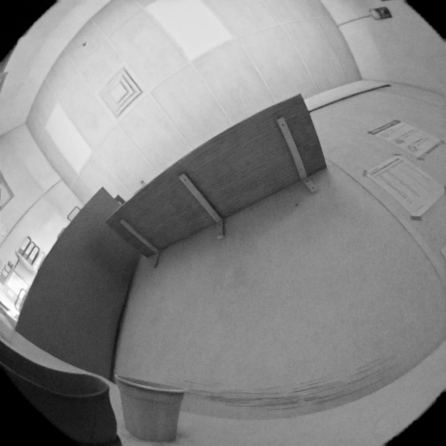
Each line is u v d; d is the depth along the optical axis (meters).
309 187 0.598
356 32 0.754
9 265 0.702
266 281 0.452
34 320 0.222
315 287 0.363
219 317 0.439
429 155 0.321
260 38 1.208
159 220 0.756
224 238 0.681
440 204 0.230
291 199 0.629
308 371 0.226
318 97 1.502
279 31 1.124
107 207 0.855
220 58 1.377
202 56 1.344
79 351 0.329
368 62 1.029
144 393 0.090
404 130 0.476
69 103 1.310
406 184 0.353
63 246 0.508
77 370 0.216
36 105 1.031
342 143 0.691
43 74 0.695
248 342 0.345
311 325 0.302
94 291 0.567
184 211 0.734
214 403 0.239
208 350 0.372
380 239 0.330
